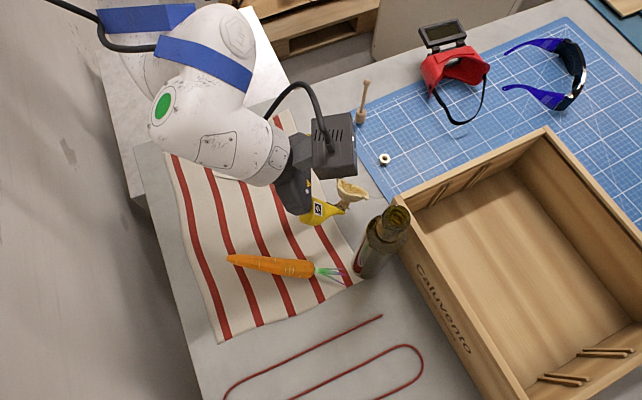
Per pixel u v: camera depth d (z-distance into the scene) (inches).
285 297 21.87
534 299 21.50
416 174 25.08
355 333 21.12
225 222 23.73
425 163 25.42
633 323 20.80
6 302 14.35
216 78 12.59
